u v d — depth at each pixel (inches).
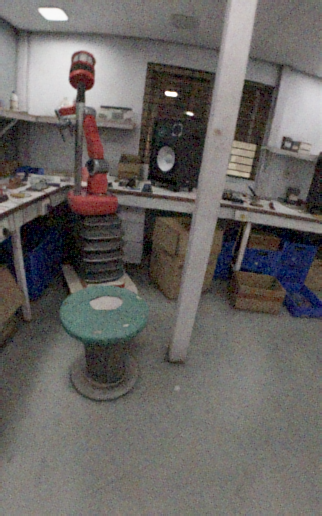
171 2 58.06
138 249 94.96
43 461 34.40
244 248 90.96
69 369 52.46
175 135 81.71
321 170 85.52
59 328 63.71
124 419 43.96
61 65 87.56
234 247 95.49
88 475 33.88
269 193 113.32
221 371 58.13
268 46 75.00
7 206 48.25
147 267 103.65
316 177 90.43
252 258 95.05
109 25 75.55
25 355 53.53
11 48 78.35
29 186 69.26
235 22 30.01
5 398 42.93
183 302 51.08
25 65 85.07
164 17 67.07
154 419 44.84
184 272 49.65
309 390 54.59
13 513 26.81
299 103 95.53
